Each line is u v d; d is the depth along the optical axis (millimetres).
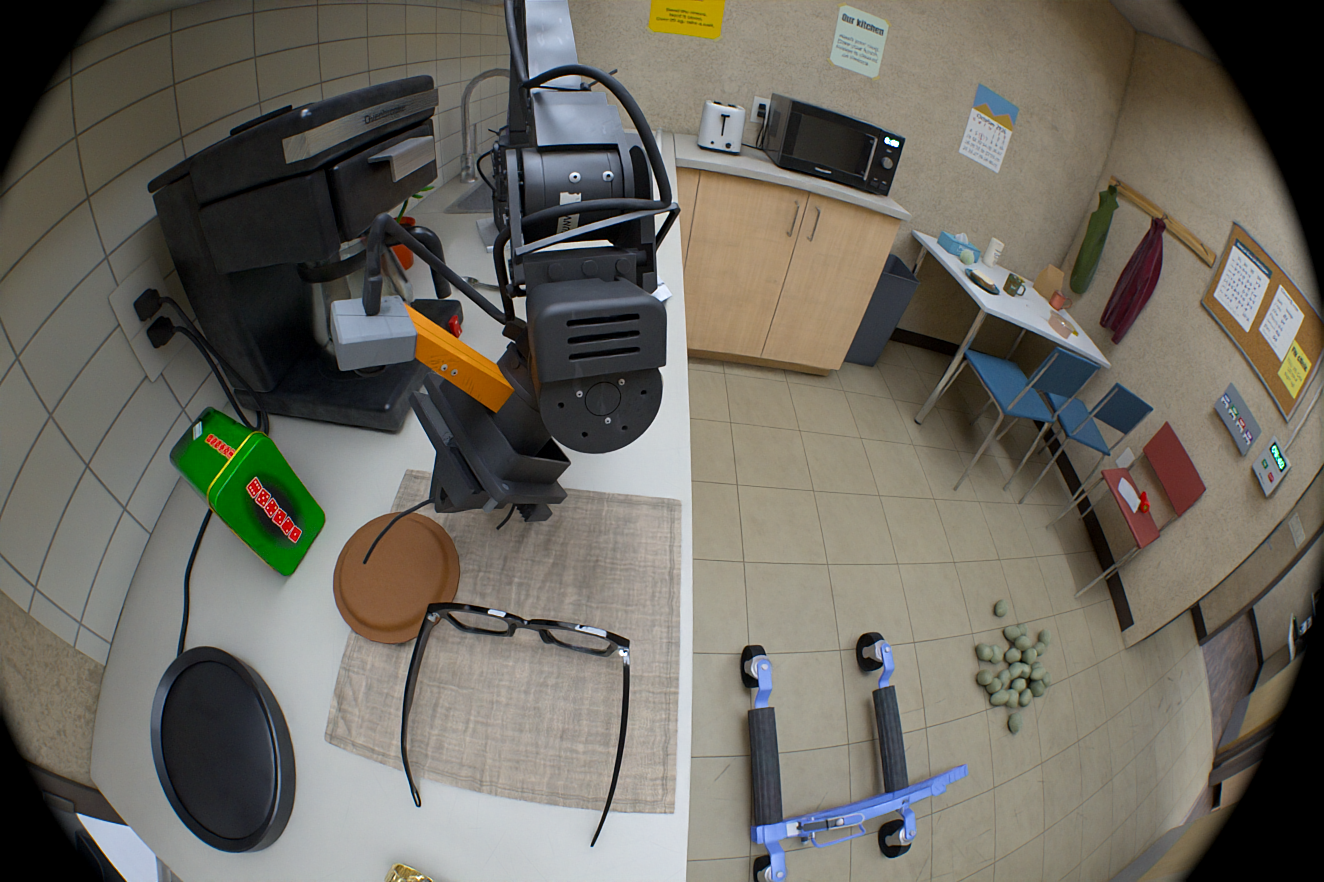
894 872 678
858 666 1143
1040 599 1280
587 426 201
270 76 288
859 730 1006
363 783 201
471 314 553
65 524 133
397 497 361
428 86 291
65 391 134
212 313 284
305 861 141
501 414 246
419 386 434
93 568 167
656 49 1336
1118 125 863
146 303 221
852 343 2052
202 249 229
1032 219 1578
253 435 243
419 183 340
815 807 857
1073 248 1582
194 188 183
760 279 1618
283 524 277
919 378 2163
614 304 169
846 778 909
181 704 171
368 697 245
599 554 350
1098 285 1430
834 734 1003
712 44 1299
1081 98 899
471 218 786
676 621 318
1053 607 1250
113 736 110
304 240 239
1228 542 517
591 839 206
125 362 220
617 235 225
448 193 905
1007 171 1429
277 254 245
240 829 127
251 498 240
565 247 703
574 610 317
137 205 177
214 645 229
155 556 257
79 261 119
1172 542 897
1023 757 850
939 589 1324
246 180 192
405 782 211
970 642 1179
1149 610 957
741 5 1138
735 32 1243
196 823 107
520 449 258
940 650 1167
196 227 211
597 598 325
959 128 1352
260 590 276
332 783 194
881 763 930
